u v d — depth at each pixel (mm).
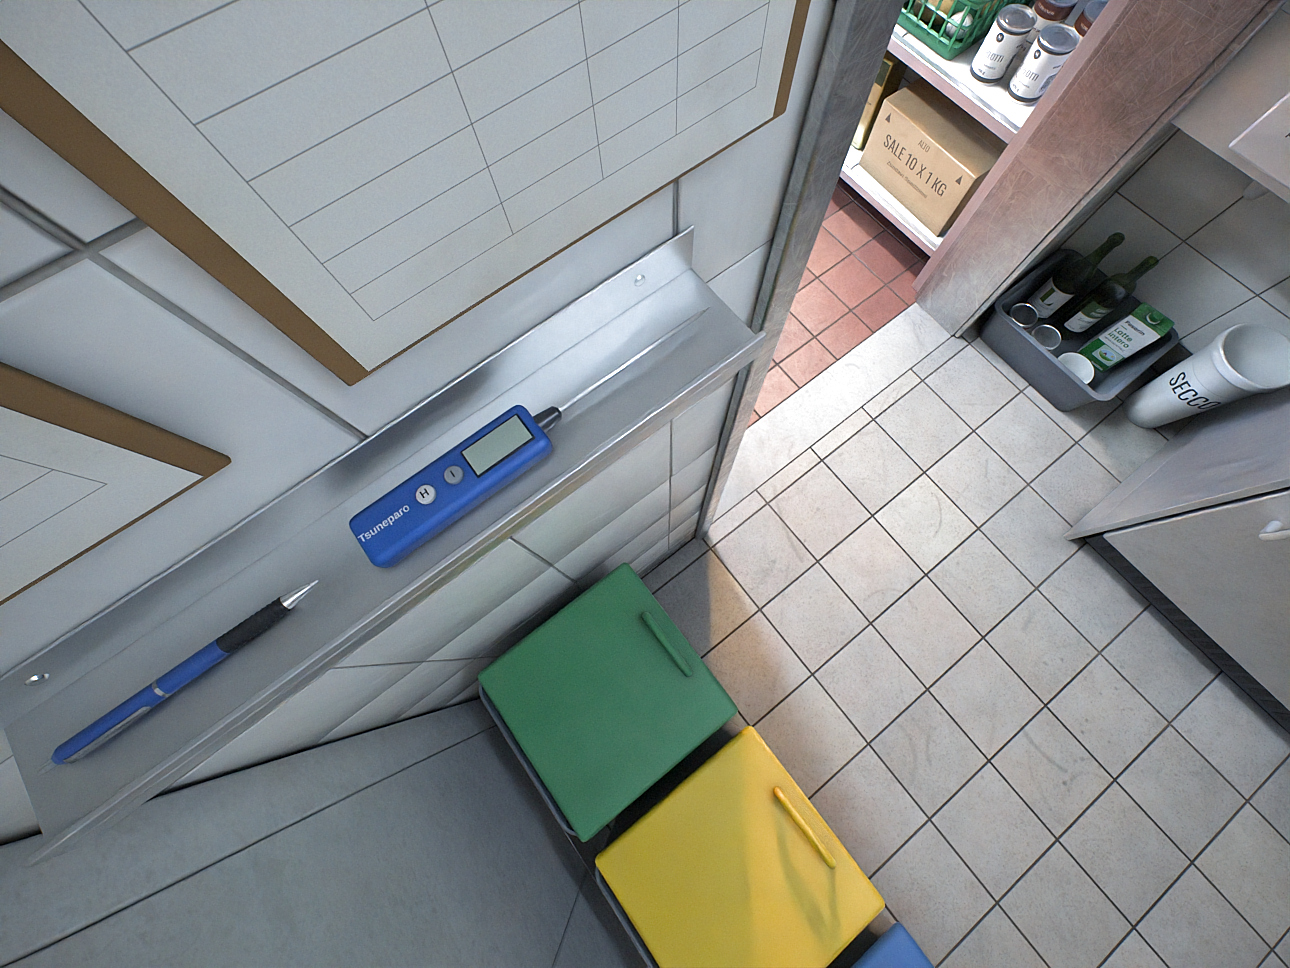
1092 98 989
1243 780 1248
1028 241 1237
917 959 684
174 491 195
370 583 279
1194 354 1324
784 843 722
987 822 1229
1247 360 1310
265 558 284
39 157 121
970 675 1320
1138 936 1166
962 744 1277
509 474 282
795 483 1470
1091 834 1220
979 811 1236
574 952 856
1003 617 1360
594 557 836
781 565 1407
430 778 817
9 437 146
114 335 159
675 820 732
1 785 304
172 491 194
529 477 294
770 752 757
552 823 1107
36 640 235
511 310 263
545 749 761
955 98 1207
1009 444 1492
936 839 1221
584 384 310
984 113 1178
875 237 1703
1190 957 1155
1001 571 1392
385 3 124
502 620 779
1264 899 1182
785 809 734
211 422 203
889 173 1512
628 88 183
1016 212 1219
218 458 196
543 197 196
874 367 1568
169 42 107
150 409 184
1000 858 1209
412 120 147
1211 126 929
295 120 130
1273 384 1244
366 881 578
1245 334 1274
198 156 124
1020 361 1514
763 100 231
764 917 699
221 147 125
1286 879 1192
